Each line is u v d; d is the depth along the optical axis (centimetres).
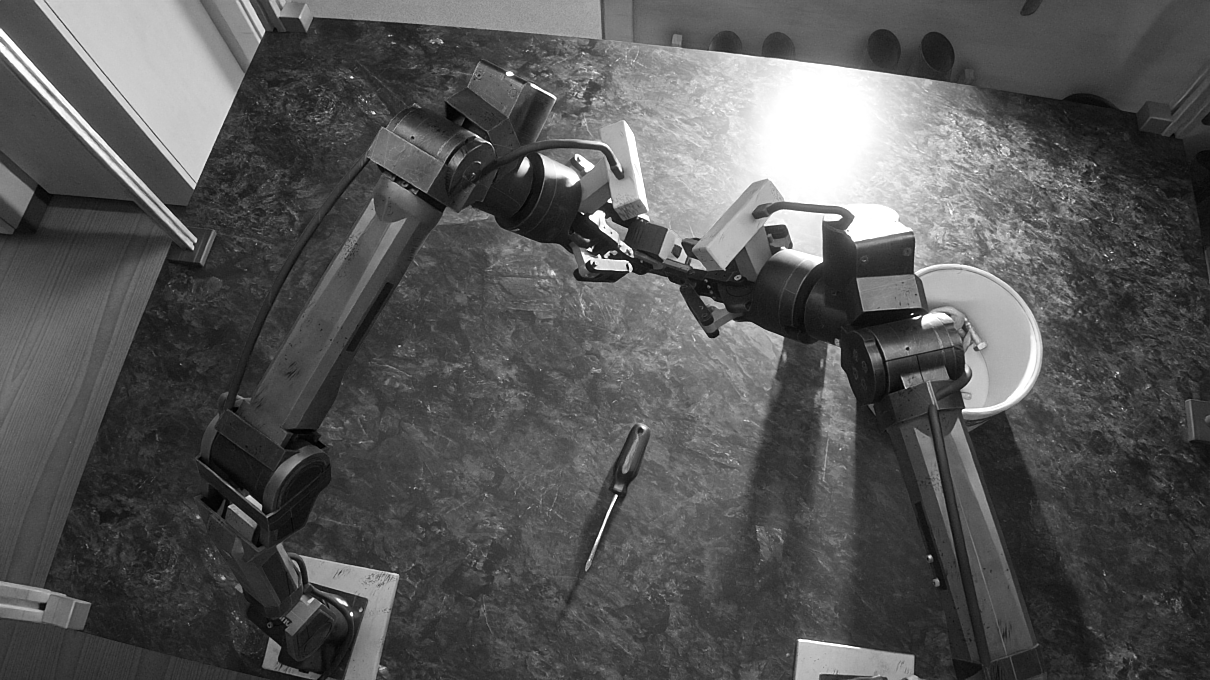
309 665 83.4
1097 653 88.3
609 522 96.6
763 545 95.0
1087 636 89.1
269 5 123.9
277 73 126.2
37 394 195.8
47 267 210.8
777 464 98.8
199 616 93.3
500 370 104.7
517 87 60.8
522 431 101.4
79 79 159.0
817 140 117.6
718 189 114.6
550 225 69.4
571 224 70.4
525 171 66.9
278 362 58.2
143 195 99.2
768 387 102.7
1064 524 94.5
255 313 109.1
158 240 212.7
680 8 171.9
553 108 121.2
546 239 71.2
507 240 112.3
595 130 119.3
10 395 195.9
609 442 100.5
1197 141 179.9
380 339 107.0
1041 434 99.0
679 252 78.8
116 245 212.6
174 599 94.1
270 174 118.3
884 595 92.1
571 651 90.9
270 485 57.1
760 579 93.4
